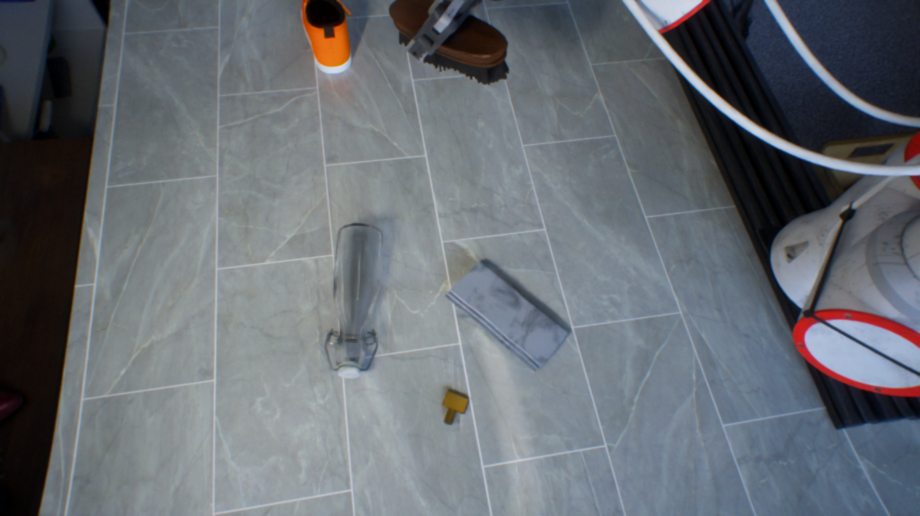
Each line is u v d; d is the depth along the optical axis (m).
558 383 0.702
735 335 0.745
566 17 0.992
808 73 1.969
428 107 0.885
